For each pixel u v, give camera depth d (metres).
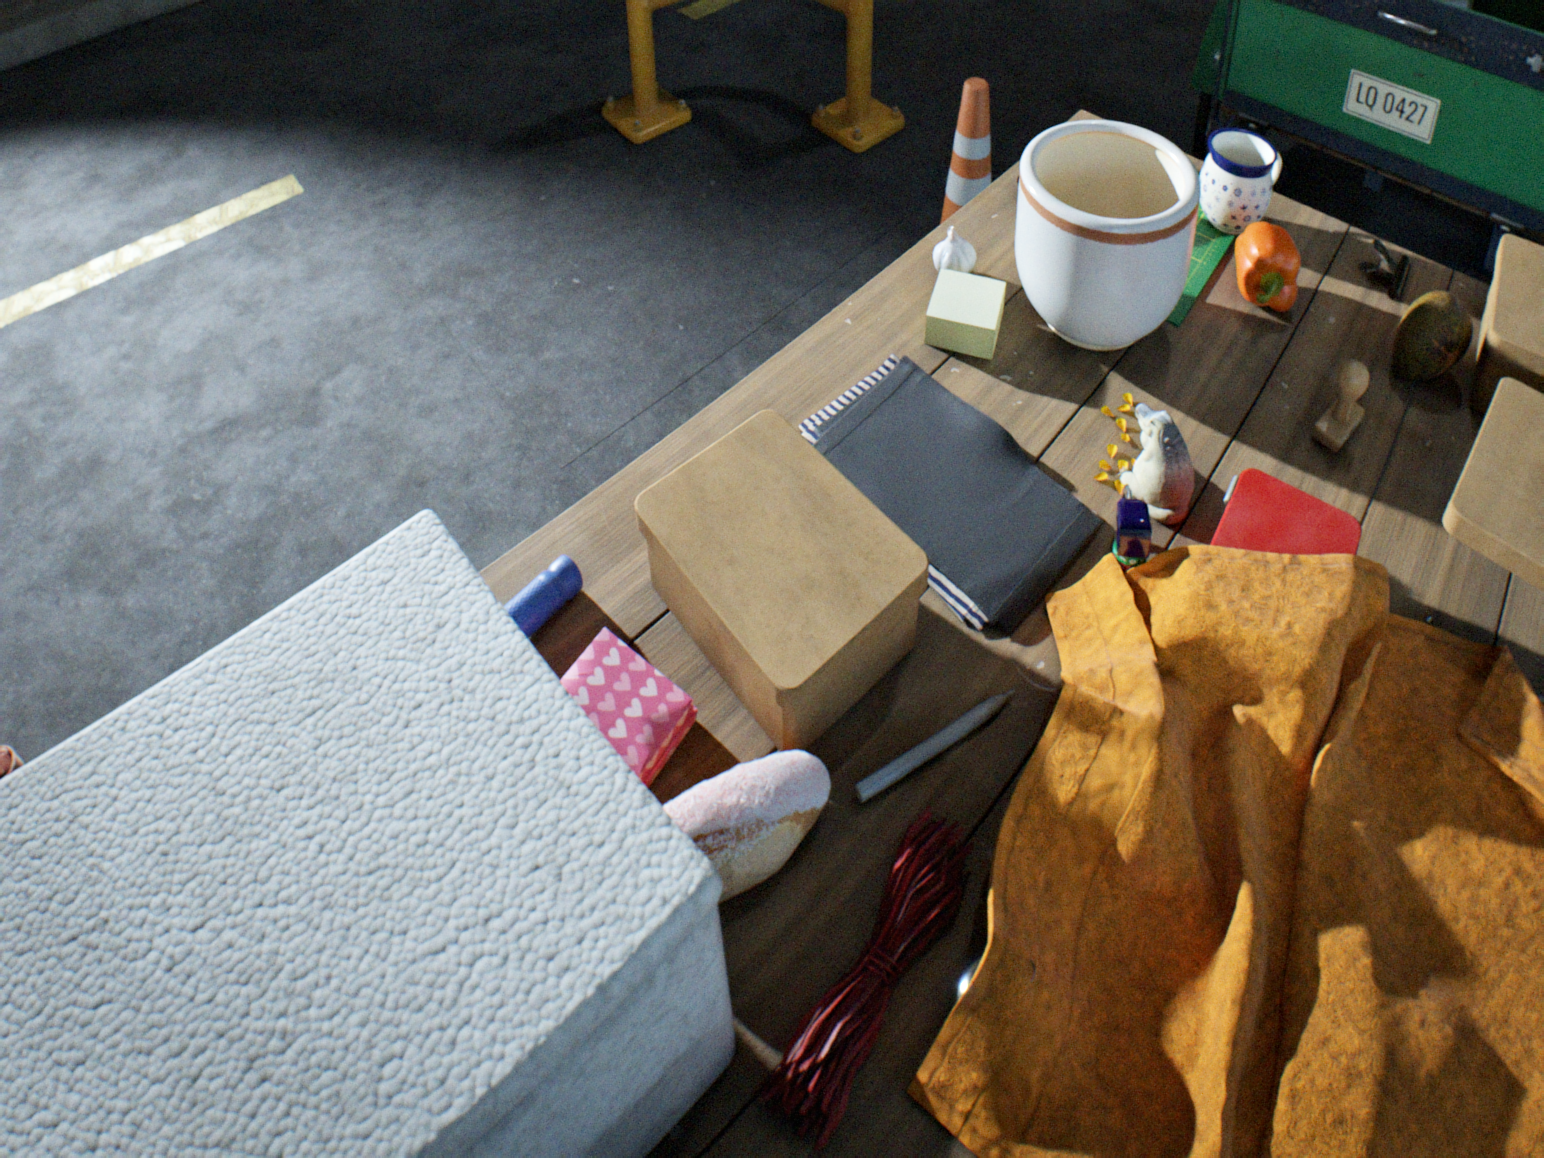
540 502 1.758
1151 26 3.573
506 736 0.419
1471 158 1.721
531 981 0.322
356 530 1.677
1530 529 0.611
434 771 0.400
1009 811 0.537
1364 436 0.831
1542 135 1.601
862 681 0.644
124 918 0.315
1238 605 0.624
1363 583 0.631
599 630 0.704
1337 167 2.680
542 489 1.786
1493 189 1.697
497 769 0.404
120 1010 0.281
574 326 2.201
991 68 3.301
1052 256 0.919
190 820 0.361
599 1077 0.331
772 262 2.405
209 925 0.321
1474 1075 0.365
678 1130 0.411
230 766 0.388
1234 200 1.087
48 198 2.610
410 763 0.402
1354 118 1.900
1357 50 1.863
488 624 0.473
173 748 0.391
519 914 0.346
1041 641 0.686
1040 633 0.692
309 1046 0.287
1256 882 0.483
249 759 0.393
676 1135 0.408
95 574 1.518
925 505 0.791
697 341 2.156
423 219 2.572
